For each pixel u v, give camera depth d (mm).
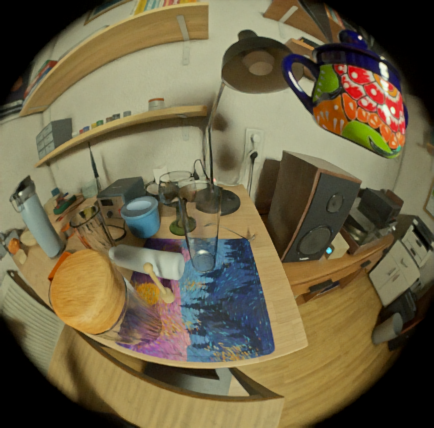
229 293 210
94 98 323
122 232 332
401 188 469
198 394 76
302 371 301
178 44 244
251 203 471
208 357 116
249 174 613
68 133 355
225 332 151
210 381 269
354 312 517
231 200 439
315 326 575
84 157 490
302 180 294
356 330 365
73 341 76
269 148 540
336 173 221
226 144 533
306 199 278
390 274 409
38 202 145
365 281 715
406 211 405
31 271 118
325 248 355
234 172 607
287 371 342
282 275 236
